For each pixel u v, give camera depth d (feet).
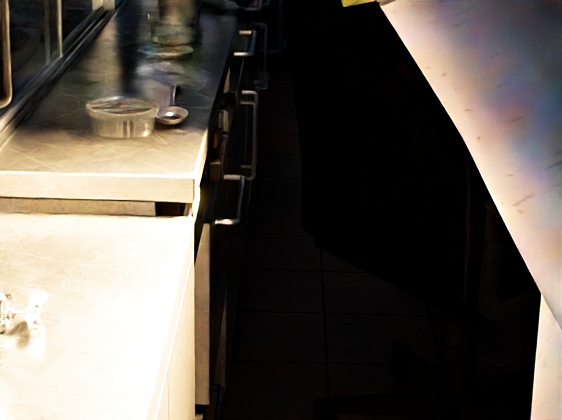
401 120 6.668
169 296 3.633
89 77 5.818
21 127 4.912
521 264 7.114
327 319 10.248
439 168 6.537
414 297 10.753
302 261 11.523
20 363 3.166
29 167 4.383
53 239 4.068
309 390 8.995
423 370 8.678
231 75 7.443
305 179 7.754
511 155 1.734
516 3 1.648
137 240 4.084
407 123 6.627
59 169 4.369
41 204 4.386
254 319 10.206
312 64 7.203
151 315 3.496
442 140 6.417
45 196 4.363
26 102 5.287
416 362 8.817
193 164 4.471
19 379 3.078
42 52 7.506
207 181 5.903
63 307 3.528
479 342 9.875
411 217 6.927
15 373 3.109
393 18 1.790
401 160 6.848
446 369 8.114
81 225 4.210
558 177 1.680
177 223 4.258
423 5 1.704
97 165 4.428
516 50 1.667
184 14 7.593
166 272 3.816
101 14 7.344
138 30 7.032
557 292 1.705
